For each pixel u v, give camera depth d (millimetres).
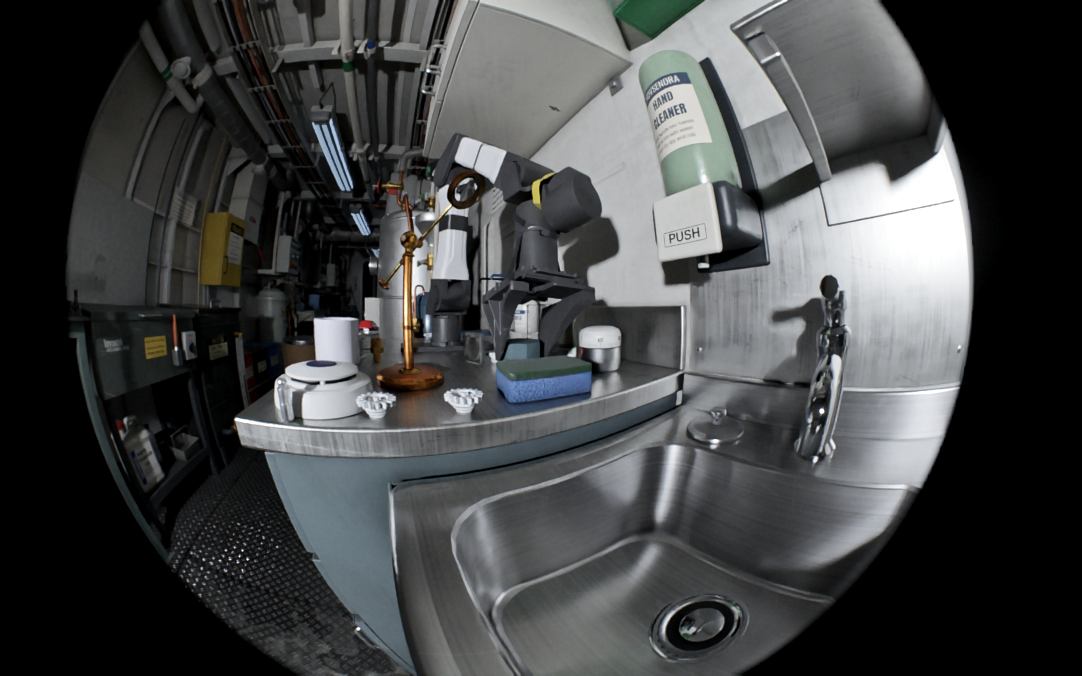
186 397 641
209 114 853
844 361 106
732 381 247
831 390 81
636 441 238
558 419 242
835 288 90
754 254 236
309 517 138
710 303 300
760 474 131
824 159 118
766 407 199
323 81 1106
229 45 415
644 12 280
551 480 188
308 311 2671
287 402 155
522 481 187
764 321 228
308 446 152
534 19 313
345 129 1646
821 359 108
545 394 265
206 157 1025
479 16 304
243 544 300
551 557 168
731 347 266
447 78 450
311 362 216
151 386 428
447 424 204
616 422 276
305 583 309
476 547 138
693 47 271
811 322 173
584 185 318
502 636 83
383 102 1447
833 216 144
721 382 260
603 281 507
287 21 587
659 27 305
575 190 301
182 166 765
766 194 222
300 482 145
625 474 213
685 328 329
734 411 236
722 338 279
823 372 93
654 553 165
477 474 194
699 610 68
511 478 192
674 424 260
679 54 225
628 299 445
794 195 189
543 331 385
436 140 678
